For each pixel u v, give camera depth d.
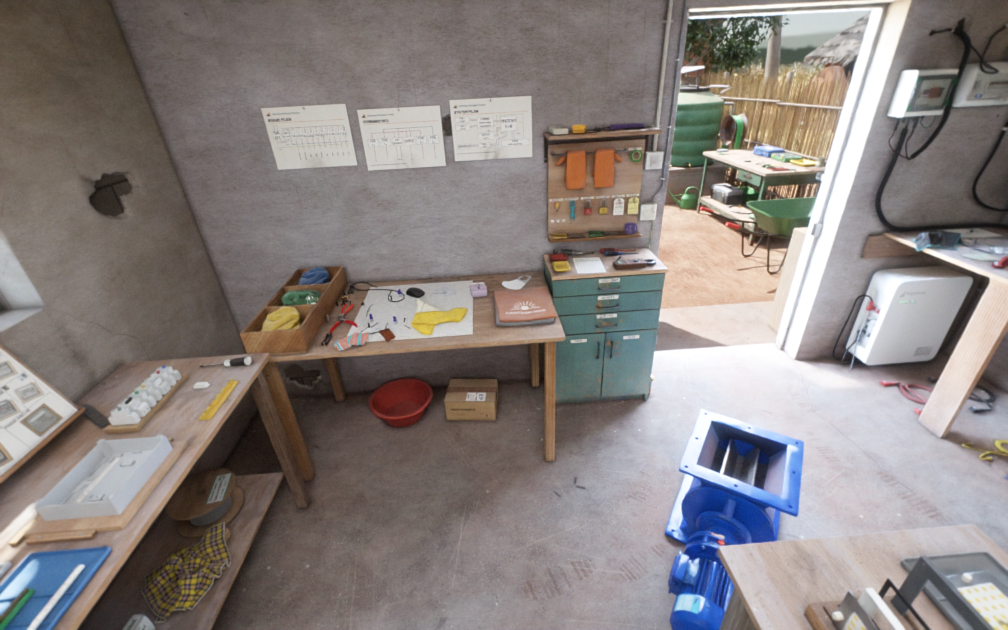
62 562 1.050
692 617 1.405
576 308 2.380
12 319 1.451
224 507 1.915
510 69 2.104
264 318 2.058
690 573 1.540
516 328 2.031
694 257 4.731
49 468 1.322
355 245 2.470
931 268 2.692
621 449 2.412
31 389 1.354
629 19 2.036
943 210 2.584
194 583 1.627
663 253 4.870
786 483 1.679
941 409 2.355
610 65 2.120
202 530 1.855
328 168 2.265
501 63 2.090
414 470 2.350
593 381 2.624
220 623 1.725
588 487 2.204
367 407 2.818
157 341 2.022
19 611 0.954
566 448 2.437
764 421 2.548
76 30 1.717
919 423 2.478
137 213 1.957
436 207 2.394
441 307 2.242
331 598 1.789
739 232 5.345
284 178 2.275
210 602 1.601
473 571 1.858
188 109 2.100
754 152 5.431
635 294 2.362
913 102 2.185
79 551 1.067
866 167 2.434
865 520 1.979
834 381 2.830
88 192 1.718
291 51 2.016
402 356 2.837
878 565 0.939
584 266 2.372
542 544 1.950
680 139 6.250
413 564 1.898
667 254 4.839
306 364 2.821
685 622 1.414
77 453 1.371
